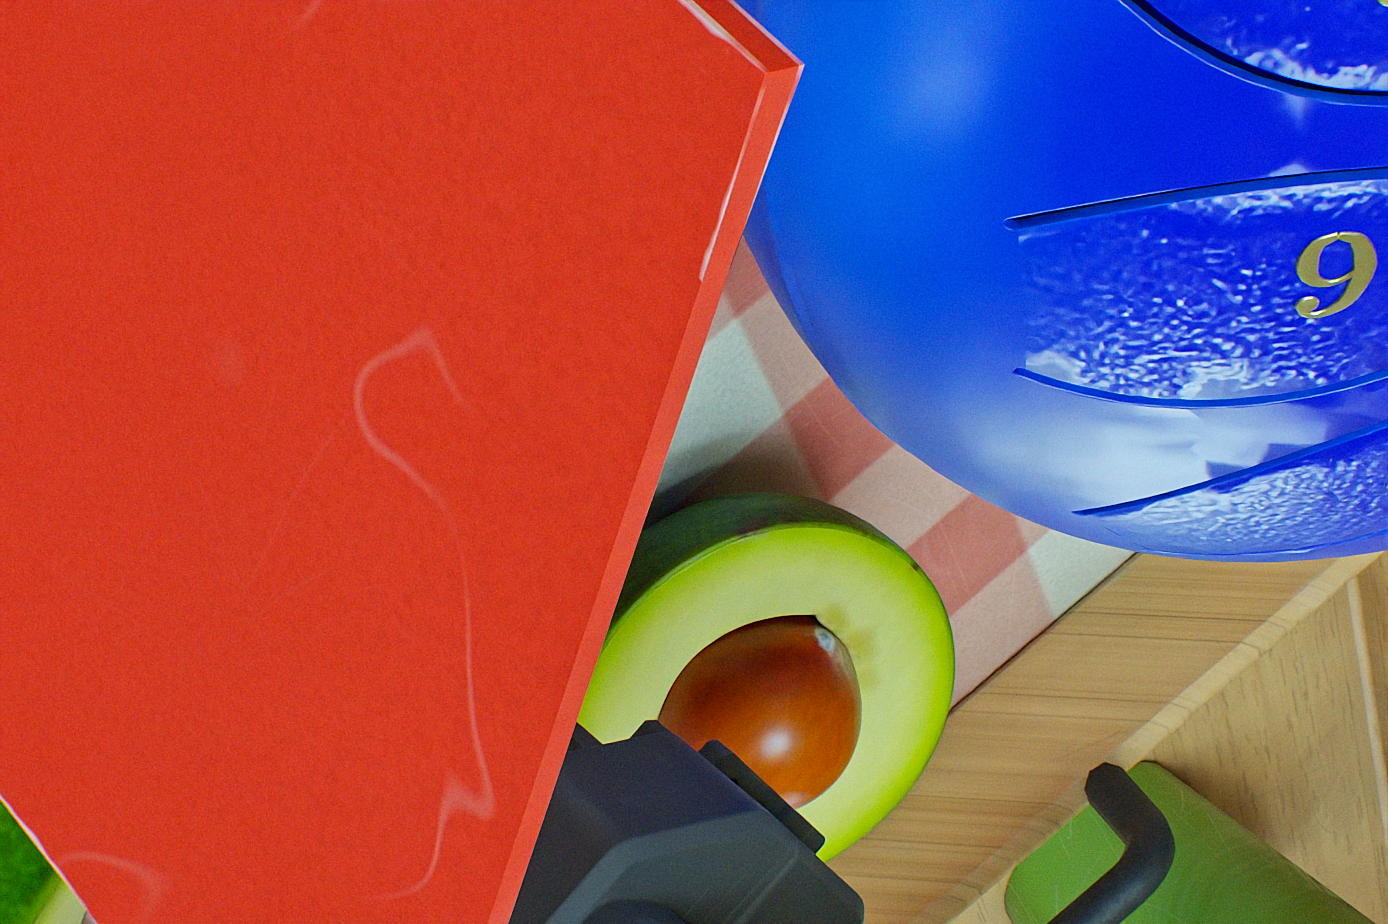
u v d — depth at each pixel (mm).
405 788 370
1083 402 466
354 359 358
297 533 374
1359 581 848
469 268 341
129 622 404
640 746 460
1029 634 776
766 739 622
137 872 416
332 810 382
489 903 364
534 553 344
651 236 320
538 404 338
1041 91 421
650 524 652
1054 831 761
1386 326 453
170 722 403
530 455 341
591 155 323
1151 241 436
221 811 399
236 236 369
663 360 323
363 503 363
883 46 426
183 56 369
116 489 399
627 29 315
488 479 347
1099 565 776
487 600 352
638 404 327
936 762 768
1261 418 468
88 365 397
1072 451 479
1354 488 493
